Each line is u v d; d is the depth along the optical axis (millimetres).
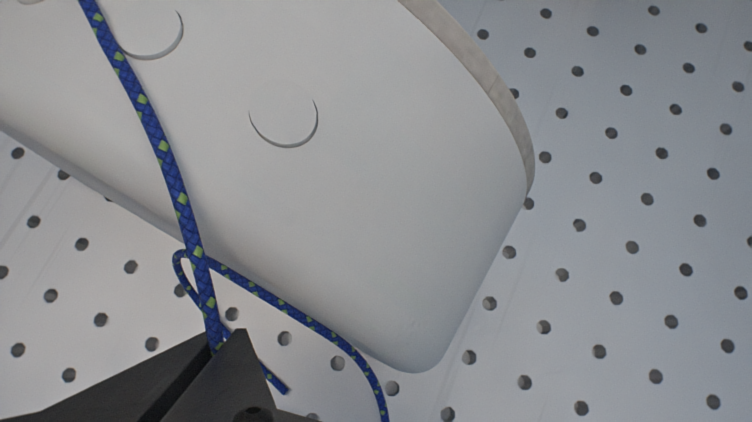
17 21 126
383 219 133
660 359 240
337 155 126
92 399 92
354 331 141
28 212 254
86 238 251
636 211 258
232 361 108
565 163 264
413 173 137
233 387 96
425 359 165
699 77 278
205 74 119
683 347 242
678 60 281
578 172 263
